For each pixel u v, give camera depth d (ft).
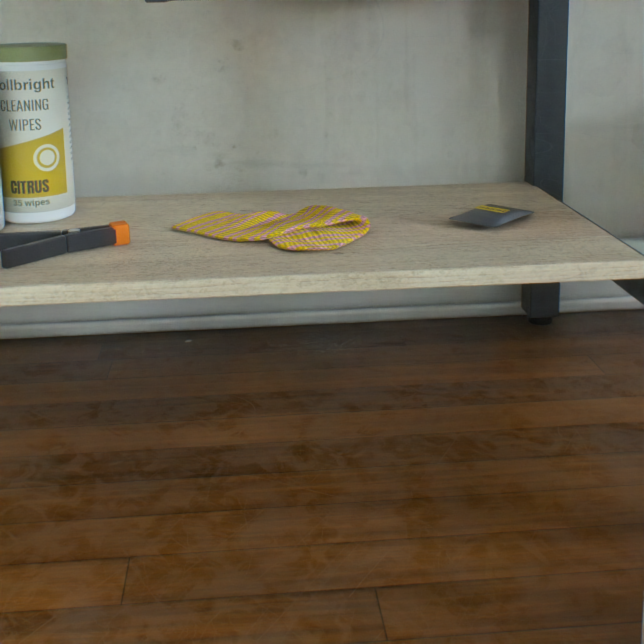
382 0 3.845
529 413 3.125
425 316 4.000
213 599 2.203
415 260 2.807
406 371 3.482
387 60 3.890
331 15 3.838
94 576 2.297
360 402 3.230
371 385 3.366
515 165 4.016
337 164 3.949
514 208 3.343
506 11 3.896
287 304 3.984
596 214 4.086
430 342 3.760
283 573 2.296
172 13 3.783
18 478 2.766
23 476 2.777
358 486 2.689
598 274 2.765
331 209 3.219
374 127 3.935
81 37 3.769
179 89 3.838
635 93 4.005
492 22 3.899
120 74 3.808
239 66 3.843
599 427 3.018
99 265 2.813
